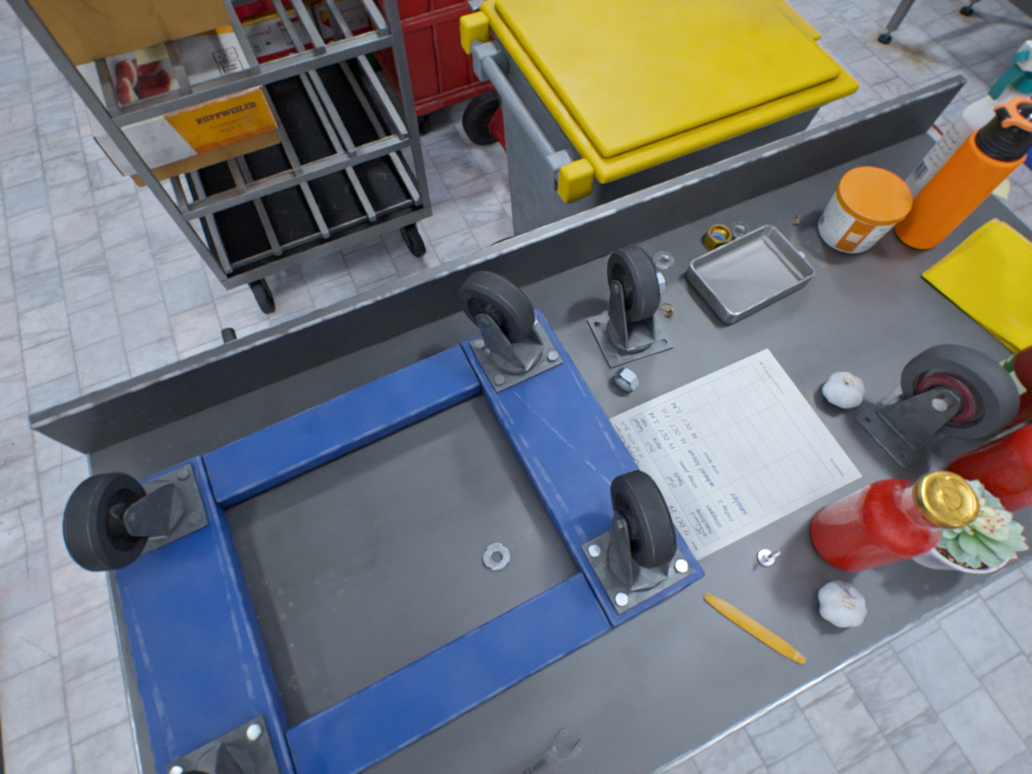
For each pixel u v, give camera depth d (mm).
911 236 902
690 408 797
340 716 608
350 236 1801
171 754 590
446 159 2213
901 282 888
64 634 1503
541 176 1250
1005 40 2520
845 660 665
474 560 711
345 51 1316
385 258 2015
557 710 643
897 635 677
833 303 871
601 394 807
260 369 771
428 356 831
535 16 1091
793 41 1063
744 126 997
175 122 1383
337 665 662
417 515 734
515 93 1079
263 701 611
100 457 766
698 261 876
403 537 723
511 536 724
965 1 2635
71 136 2258
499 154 2225
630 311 776
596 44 1058
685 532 725
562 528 688
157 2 1218
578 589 662
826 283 887
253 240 1783
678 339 844
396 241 2047
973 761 1391
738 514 735
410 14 1810
